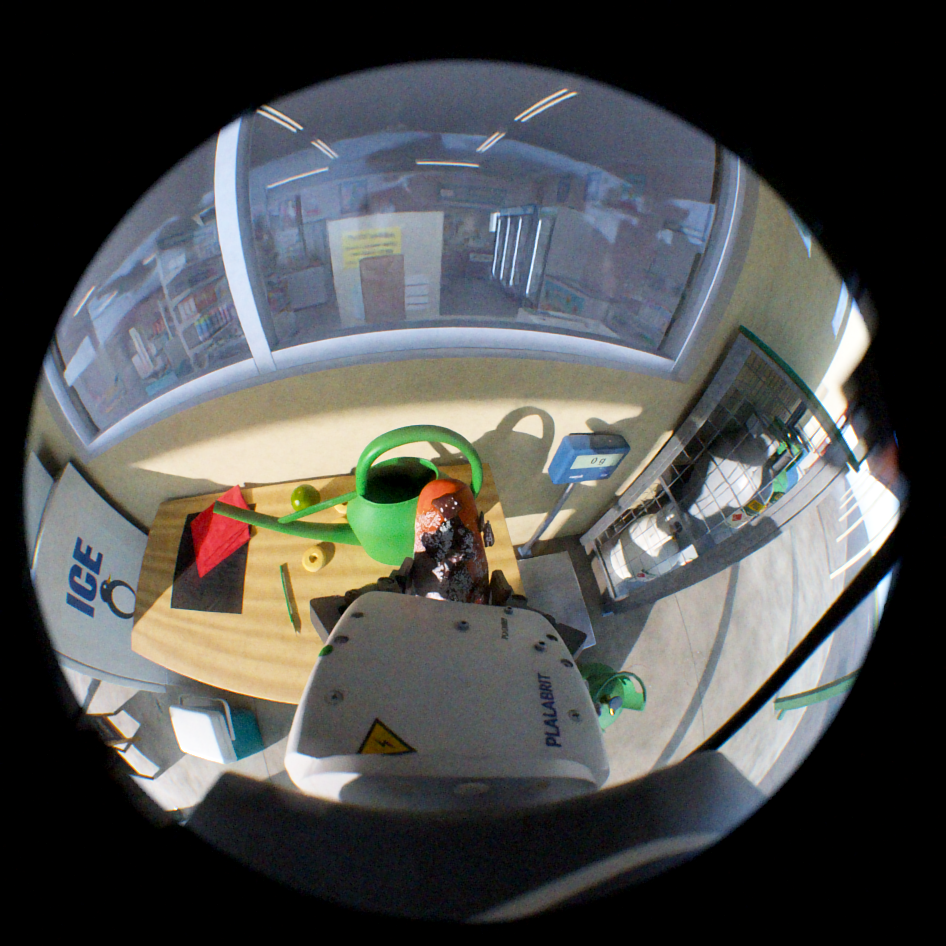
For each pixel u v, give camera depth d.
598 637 1.093
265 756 0.571
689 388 0.573
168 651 0.295
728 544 0.509
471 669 0.070
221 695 0.700
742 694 0.701
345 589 0.486
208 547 0.479
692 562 0.653
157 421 0.346
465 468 0.687
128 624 0.364
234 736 0.474
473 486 0.486
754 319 0.319
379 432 0.581
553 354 0.509
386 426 0.570
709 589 1.215
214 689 0.705
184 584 0.411
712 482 0.604
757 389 0.566
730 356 0.410
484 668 0.071
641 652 1.028
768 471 0.474
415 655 0.073
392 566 0.524
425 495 0.211
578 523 1.290
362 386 0.471
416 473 0.509
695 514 0.710
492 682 0.064
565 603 1.125
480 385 0.521
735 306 0.309
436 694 0.057
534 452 0.739
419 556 0.189
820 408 0.159
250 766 0.494
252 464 0.565
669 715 0.779
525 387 0.540
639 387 0.566
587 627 1.056
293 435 0.528
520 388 0.541
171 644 0.310
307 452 0.582
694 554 0.998
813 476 0.216
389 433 0.326
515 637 0.093
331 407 0.494
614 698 0.604
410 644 0.079
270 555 0.505
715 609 1.127
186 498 0.557
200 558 0.459
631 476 0.968
